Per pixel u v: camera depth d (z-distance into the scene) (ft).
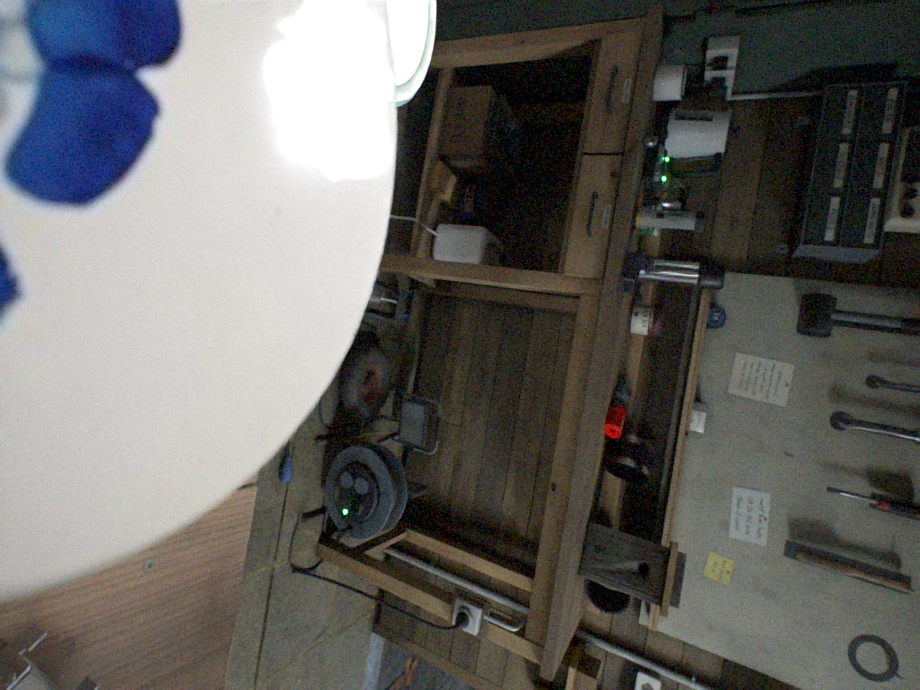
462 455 6.672
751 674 5.070
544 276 4.689
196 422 0.224
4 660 0.753
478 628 4.649
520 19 5.315
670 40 4.874
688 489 5.372
